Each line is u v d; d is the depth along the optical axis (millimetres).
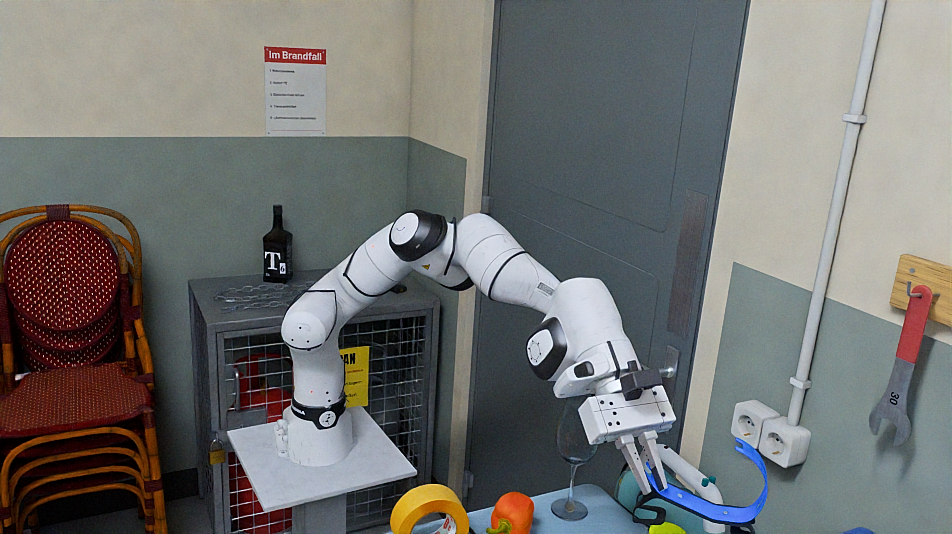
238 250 2690
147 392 2144
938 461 1119
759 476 1432
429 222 1436
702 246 1566
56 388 2145
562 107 1978
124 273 2300
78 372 2248
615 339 1123
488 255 1358
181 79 2449
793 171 1309
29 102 2281
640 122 1706
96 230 2272
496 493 2502
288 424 1716
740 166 1415
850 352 1237
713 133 1514
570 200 1983
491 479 2527
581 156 1920
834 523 1290
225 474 2436
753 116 1378
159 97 2435
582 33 1875
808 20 1259
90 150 2390
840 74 1214
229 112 2544
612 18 1766
